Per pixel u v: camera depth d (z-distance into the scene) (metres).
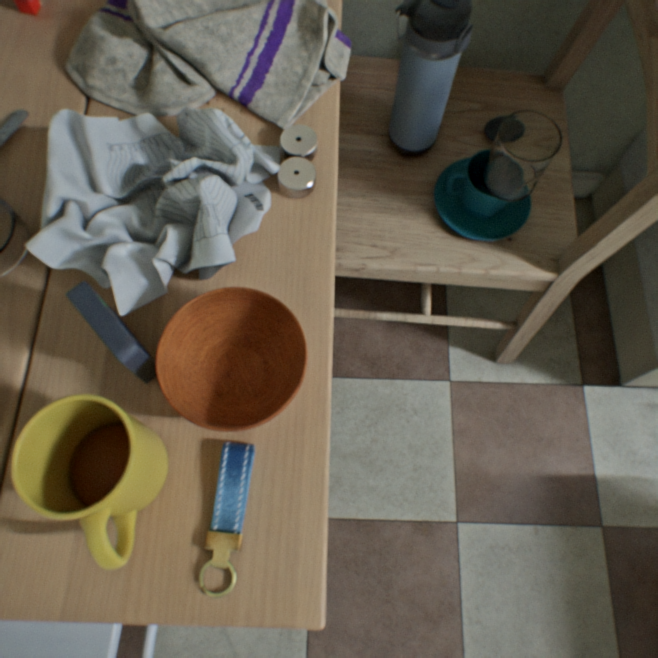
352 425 1.207
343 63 0.592
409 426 1.208
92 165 0.496
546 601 1.091
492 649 1.061
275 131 0.571
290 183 0.529
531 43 0.993
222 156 0.502
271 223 0.533
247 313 0.472
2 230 0.526
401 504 1.151
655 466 1.185
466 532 1.133
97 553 0.352
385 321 1.292
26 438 0.369
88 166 0.505
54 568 0.425
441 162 0.903
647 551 1.126
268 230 0.530
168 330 0.439
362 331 1.283
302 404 0.472
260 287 0.509
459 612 1.082
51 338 0.489
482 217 0.858
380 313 1.075
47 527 0.435
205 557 0.429
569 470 1.180
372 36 0.988
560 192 0.886
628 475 1.178
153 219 0.529
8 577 0.422
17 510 0.439
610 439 1.204
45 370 0.479
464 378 1.247
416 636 1.066
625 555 1.123
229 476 0.439
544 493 1.163
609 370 1.259
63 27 0.616
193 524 0.437
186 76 0.560
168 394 0.421
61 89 0.586
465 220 0.862
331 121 0.577
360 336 1.279
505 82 0.963
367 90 0.953
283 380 0.459
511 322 1.073
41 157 0.555
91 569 0.425
